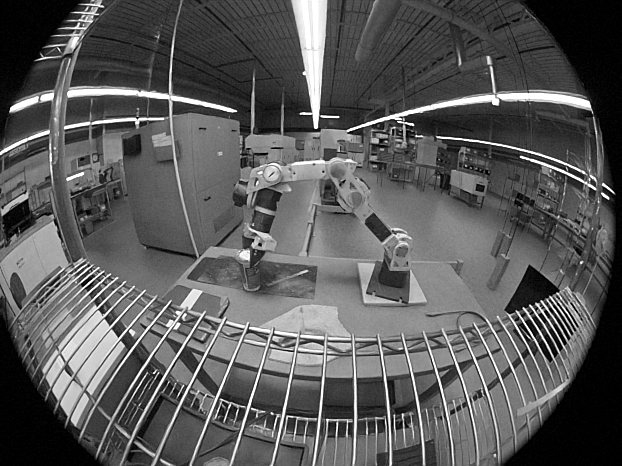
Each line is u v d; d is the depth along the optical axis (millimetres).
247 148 5685
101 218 3159
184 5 2026
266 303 496
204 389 797
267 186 453
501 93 1512
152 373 340
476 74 4130
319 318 450
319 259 705
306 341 163
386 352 160
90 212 2861
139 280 1619
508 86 3366
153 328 353
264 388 704
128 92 2227
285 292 538
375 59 6176
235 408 723
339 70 8129
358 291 544
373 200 4699
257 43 5208
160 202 1869
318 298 520
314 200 4503
